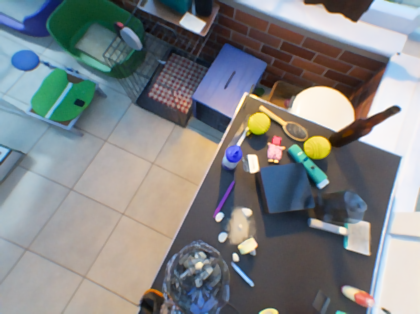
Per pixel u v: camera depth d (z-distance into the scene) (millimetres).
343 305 660
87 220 1453
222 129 1657
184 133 1642
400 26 1164
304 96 1068
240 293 657
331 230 694
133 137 1620
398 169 779
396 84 1103
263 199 700
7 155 1452
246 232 703
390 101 1078
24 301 1333
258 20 1305
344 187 754
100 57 1757
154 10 1285
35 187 1502
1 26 1827
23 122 1622
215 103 1398
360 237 699
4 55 1761
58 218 1453
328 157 783
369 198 747
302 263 684
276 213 722
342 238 710
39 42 1806
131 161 1569
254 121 747
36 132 1606
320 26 1189
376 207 739
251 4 1222
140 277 1372
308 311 653
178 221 1465
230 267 673
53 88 1523
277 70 1570
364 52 1223
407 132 1004
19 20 1826
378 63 1240
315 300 659
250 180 750
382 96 1084
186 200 1505
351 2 975
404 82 1107
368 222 727
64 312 1321
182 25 1265
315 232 710
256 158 769
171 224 1459
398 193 898
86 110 1666
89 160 1562
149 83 1738
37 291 1346
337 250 700
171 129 1648
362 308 661
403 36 1178
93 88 1533
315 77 1485
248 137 783
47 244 1411
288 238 702
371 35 1178
